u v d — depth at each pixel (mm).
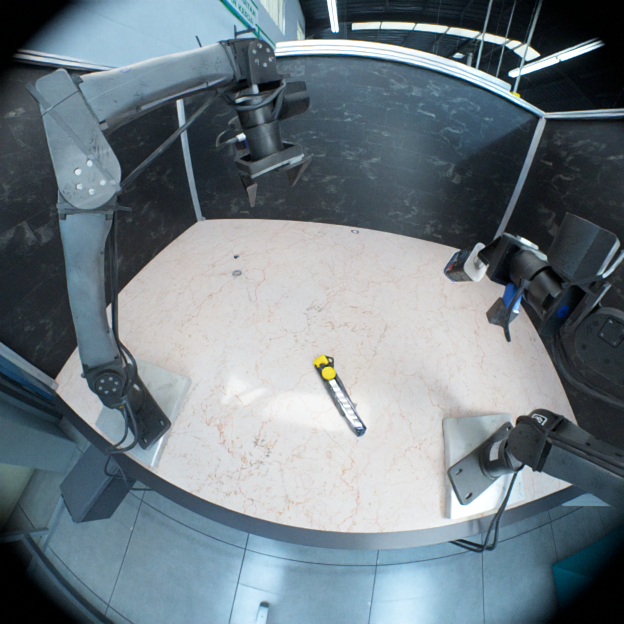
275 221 846
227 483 228
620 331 60
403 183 652
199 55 95
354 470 254
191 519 551
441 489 215
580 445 75
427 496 211
